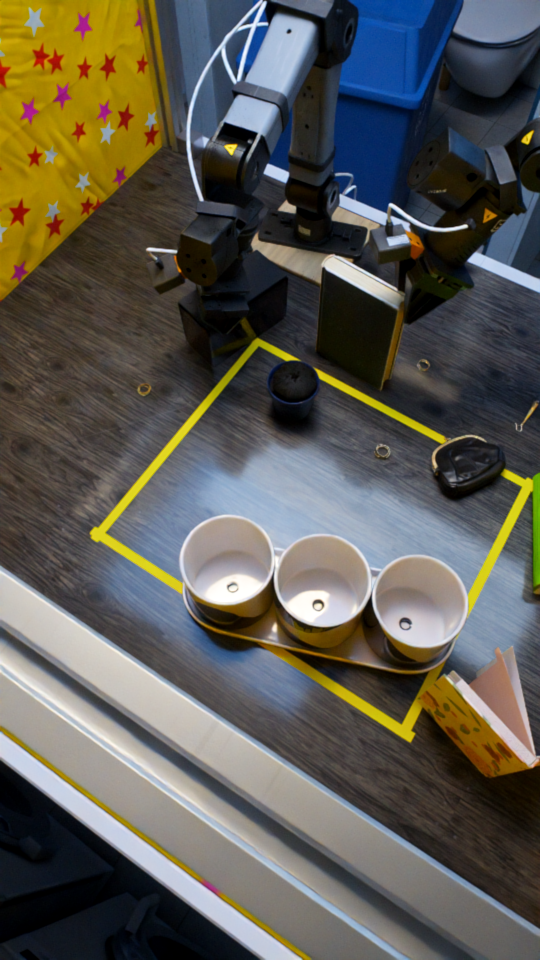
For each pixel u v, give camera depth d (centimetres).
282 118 84.6
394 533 100.0
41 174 114.5
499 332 116.2
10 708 21.1
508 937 18.2
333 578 95.7
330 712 88.9
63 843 145.8
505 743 71.6
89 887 142.8
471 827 82.6
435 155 77.1
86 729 20.9
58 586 97.0
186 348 115.5
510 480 103.6
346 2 85.7
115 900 141.2
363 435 107.5
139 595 96.3
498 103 283.1
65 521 101.5
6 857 110.5
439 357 114.0
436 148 77.4
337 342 108.7
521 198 79.5
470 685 89.0
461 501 102.2
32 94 104.8
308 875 19.7
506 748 72.2
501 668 76.8
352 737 87.5
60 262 124.8
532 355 114.0
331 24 83.9
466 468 100.8
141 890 157.8
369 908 19.3
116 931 114.8
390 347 101.0
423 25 168.0
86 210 128.6
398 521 100.8
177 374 113.2
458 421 108.4
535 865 80.6
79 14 104.9
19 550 99.6
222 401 110.7
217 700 89.7
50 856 125.4
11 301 120.8
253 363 114.0
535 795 84.0
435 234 85.4
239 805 20.6
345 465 105.1
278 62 83.6
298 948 18.2
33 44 100.5
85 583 97.2
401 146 190.9
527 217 169.8
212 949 152.3
